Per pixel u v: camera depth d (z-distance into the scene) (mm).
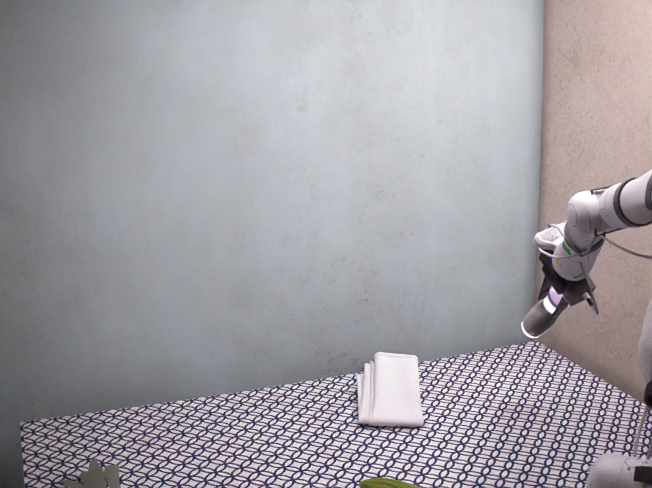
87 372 1847
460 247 2127
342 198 1981
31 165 1707
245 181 1887
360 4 1892
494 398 1845
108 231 1798
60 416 1845
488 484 1491
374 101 1957
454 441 1657
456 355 2196
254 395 1880
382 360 1883
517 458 1580
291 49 1858
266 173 1900
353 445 1650
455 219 2104
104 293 1824
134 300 1852
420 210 2063
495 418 1750
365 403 1761
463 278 2151
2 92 1652
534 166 2157
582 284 1511
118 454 1605
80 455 1595
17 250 1733
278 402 1845
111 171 1773
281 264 1961
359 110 1948
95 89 1722
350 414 1785
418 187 2047
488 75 2051
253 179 1892
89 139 1741
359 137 1963
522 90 2095
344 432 1705
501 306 2214
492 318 2212
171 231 1850
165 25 1746
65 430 1696
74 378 1839
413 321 2124
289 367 2027
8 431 1806
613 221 1271
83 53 1697
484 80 2050
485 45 2030
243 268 1930
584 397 1831
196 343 1927
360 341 2082
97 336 1838
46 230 1748
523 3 2043
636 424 1690
